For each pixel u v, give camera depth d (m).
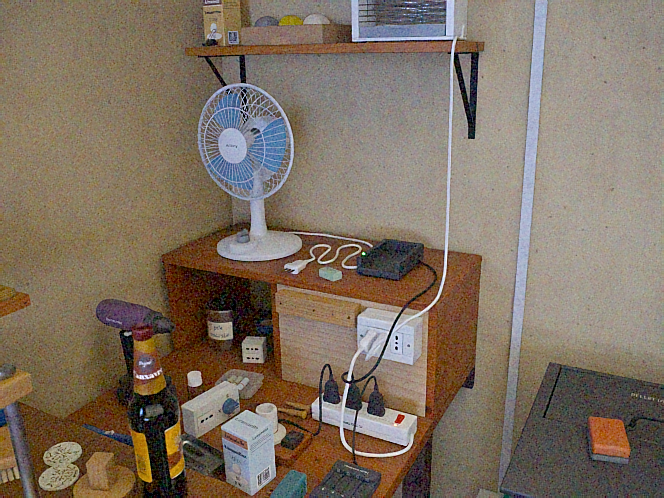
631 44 1.171
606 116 1.229
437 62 1.361
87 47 1.247
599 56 1.204
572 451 1.031
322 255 1.437
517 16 1.255
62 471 0.920
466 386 1.530
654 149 1.205
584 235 1.318
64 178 1.241
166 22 1.434
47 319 1.247
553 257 1.363
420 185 1.465
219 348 1.551
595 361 1.384
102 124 1.309
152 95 1.427
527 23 1.250
